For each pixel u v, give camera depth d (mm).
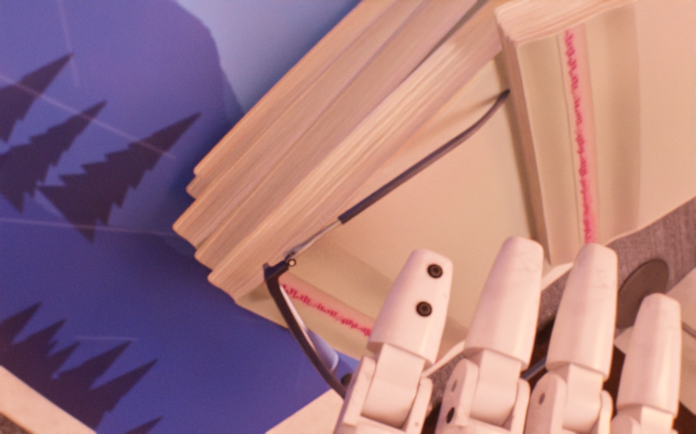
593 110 159
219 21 197
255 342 277
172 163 217
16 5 165
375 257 180
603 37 144
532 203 189
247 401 294
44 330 227
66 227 211
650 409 105
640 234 1601
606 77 154
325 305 188
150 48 192
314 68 205
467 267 198
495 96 157
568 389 105
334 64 198
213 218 204
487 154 169
